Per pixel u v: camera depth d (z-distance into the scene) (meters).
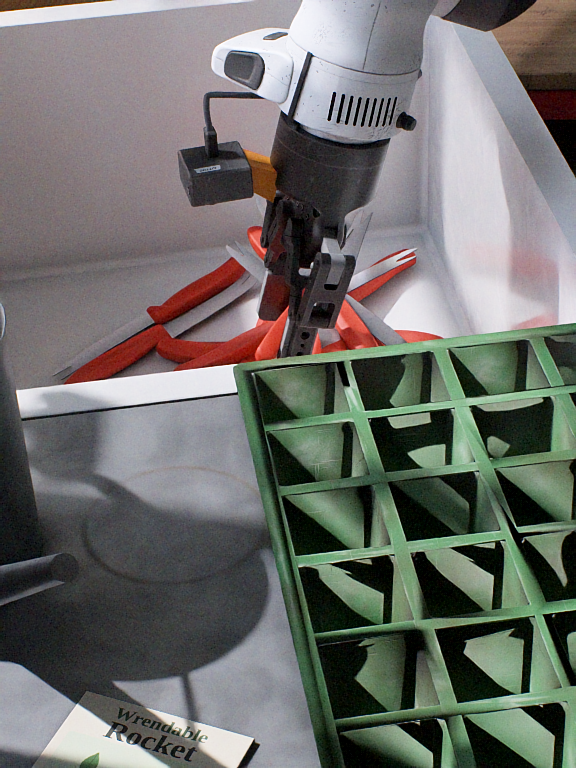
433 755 0.786
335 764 0.759
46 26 1.513
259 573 0.933
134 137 1.579
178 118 1.576
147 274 1.627
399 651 0.825
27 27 1.512
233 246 1.650
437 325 1.542
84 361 1.511
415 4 1.169
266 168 1.243
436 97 1.561
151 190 1.609
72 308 1.588
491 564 0.875
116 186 1.602
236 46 1.230
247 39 1.244
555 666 0.799
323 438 0.953
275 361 0.995
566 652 0.838
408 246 1.646
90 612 0.915
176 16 1.525
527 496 0.922
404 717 0.779
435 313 1.557
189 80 1.558
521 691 0.843
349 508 0.911
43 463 1.014
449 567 0.872
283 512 0.891
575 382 1.020
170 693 0.867
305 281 1.269
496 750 0.789
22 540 0.921
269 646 0.889
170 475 1.001
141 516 0.973
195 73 1.555
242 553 0.946
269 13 1.536
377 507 0.900
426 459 0.966
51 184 1.592
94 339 1.548
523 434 0.968
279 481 0.959
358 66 1.181
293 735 0.842
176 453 1.016
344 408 0.974
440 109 1.550
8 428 0.889
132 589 0.927
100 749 0.835
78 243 1.627
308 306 1.245
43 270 1.634
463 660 0.831
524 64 1.618
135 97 1.559
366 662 0.825
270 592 0.921
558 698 0.784
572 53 1.632
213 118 1.580
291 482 0.961
